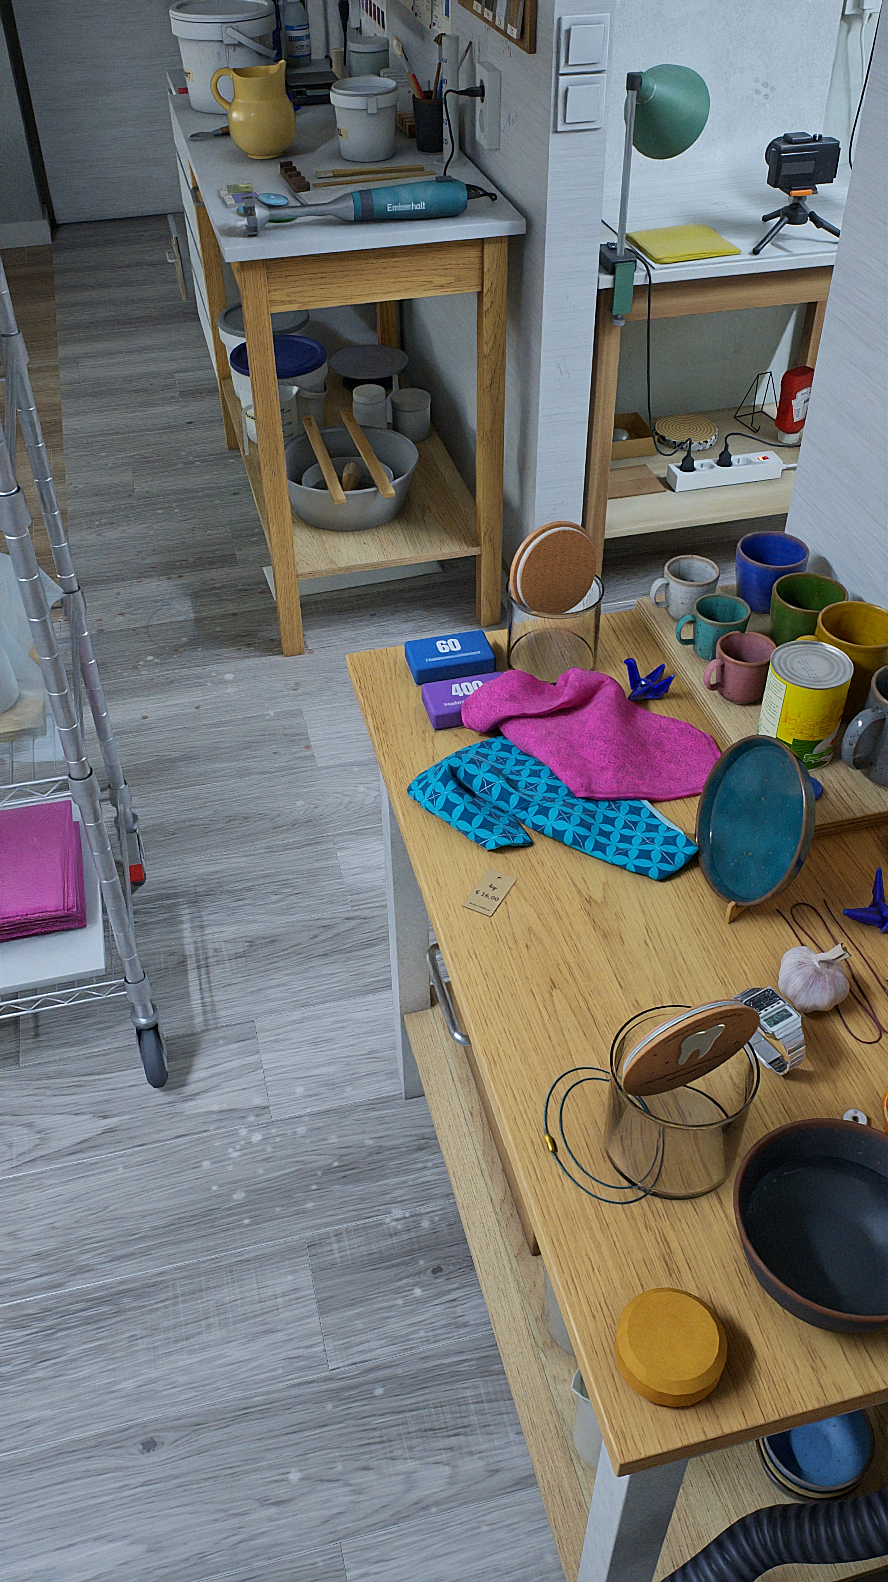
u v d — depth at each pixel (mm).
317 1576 1398
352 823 2316
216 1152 1804
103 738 2018
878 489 1305
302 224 2200
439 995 1130
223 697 2604
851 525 1369
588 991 1046
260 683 2639
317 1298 1640
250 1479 1475
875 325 1258
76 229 4824
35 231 4659
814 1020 1021
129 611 2846
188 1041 1951
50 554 3033
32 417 1660
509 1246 1477
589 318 2295
